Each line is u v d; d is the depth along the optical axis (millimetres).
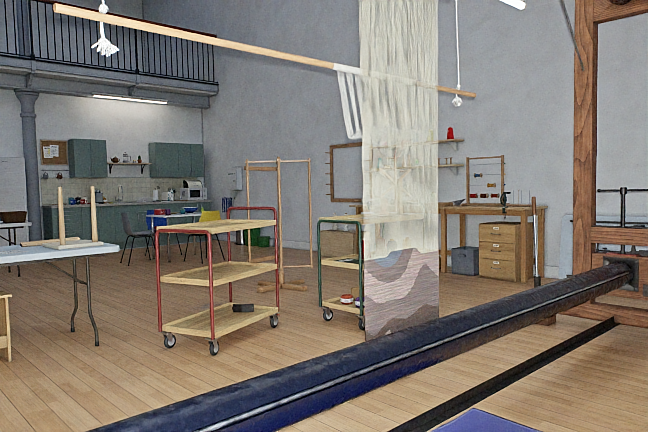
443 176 7234
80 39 12755
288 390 1603
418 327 2147
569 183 5995
